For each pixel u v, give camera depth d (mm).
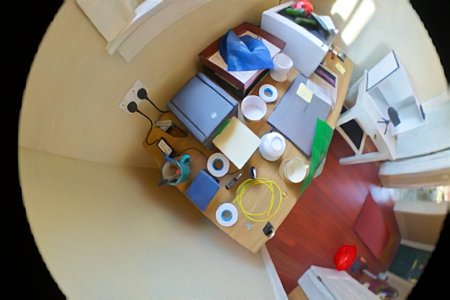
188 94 393
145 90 359
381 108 552
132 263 180
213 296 256
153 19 209
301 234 1114
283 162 491
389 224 1035
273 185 482
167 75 430
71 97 125
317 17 383
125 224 263
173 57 392
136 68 290
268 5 531
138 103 379
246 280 426
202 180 427
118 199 309
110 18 104
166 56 362
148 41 252
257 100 491
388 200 1122
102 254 123
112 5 83
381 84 540
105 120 282
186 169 437
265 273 566
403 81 312
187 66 488
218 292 284
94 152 283
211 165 470
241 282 397
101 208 216
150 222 369
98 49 136
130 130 421
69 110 132
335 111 537
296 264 1047
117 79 250
